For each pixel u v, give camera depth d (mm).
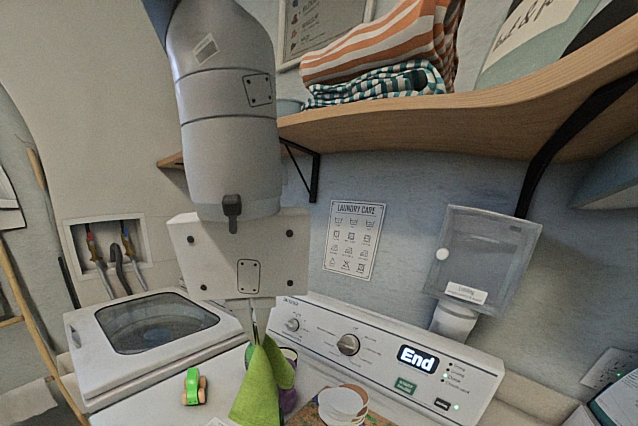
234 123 112
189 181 142
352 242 732
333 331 650
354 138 497
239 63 91
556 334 443
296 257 193
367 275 742
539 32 210
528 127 255
